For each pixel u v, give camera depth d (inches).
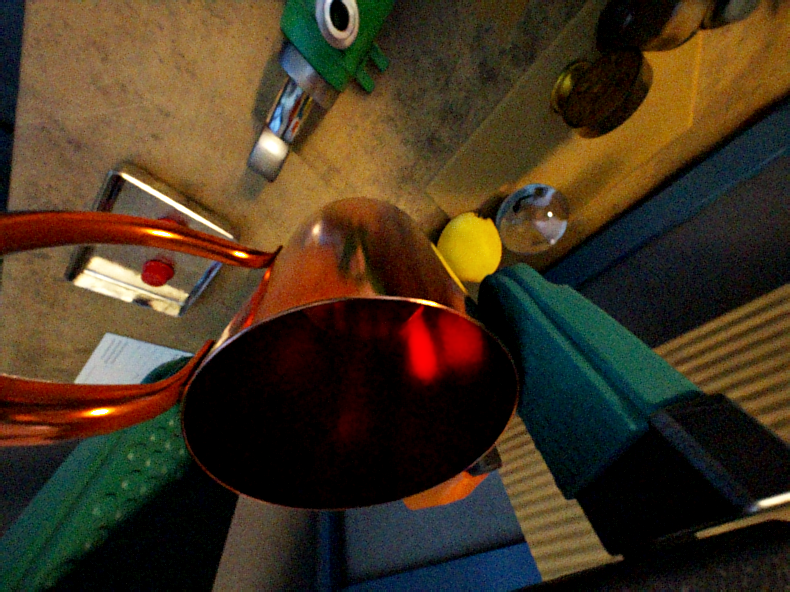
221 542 2.48
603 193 14.27
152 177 8.45
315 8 5.12
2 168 26.69
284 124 6.98
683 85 10.96
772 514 4.76
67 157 7.71
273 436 3.46
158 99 7.32
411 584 16.29
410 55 8.02
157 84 7.11
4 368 12.56
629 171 13.60
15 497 14.54
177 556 2.06
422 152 10.22
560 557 6.47
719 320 6.10
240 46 6.99
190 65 7.01
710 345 6.05
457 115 9.58
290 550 22.53
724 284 12.32
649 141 12.55
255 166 7.31
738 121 13.08
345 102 8.45
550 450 2.23
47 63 6.39
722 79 11.22
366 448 4.11
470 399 3.68
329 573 19.94
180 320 13.18
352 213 3.50
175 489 2.17
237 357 3.05
